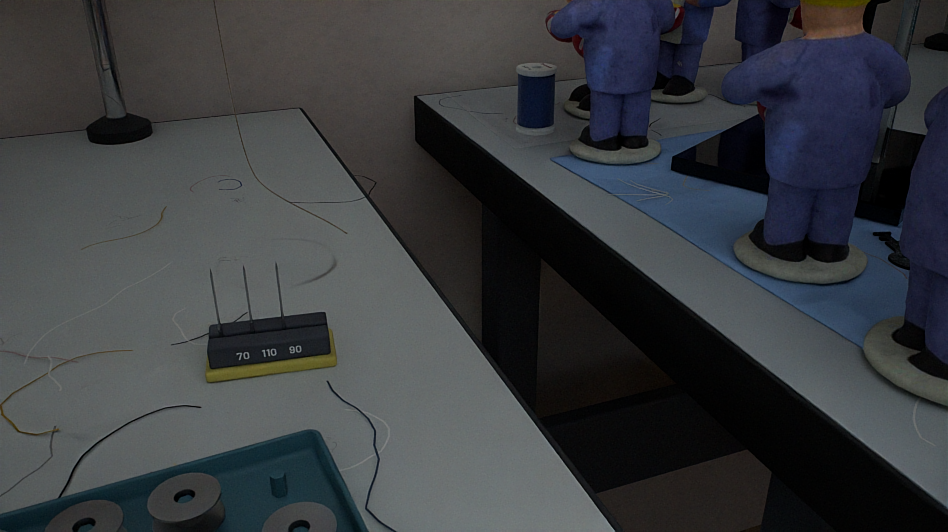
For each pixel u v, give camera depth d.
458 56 0.727
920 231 0.290
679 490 1.093
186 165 0.539
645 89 0.516
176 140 0.587
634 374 0.972
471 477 0.265
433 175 0.766
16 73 0.606
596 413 0.790
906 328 0.321
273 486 0.250
